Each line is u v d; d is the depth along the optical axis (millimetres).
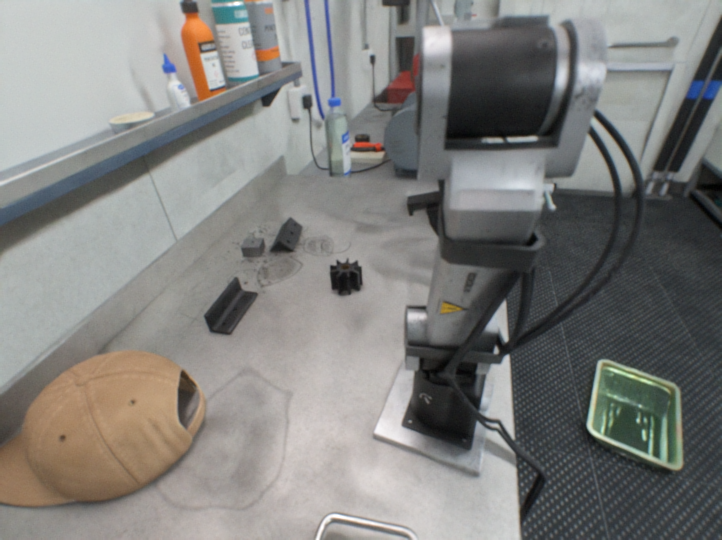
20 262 513
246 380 567
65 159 426
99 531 413
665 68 2502
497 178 216
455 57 195
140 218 699
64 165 426
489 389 522
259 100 1041
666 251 2341
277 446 481
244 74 796
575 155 211
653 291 2051
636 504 1227
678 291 2041
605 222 2656
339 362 586
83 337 599
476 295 292
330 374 569
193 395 550
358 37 1824
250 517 417
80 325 593
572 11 2488
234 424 509
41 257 539
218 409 529
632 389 1547
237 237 912
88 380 429
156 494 441
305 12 1168
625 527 1177
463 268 262
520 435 1434
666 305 1959
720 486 1260
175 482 451
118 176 644
